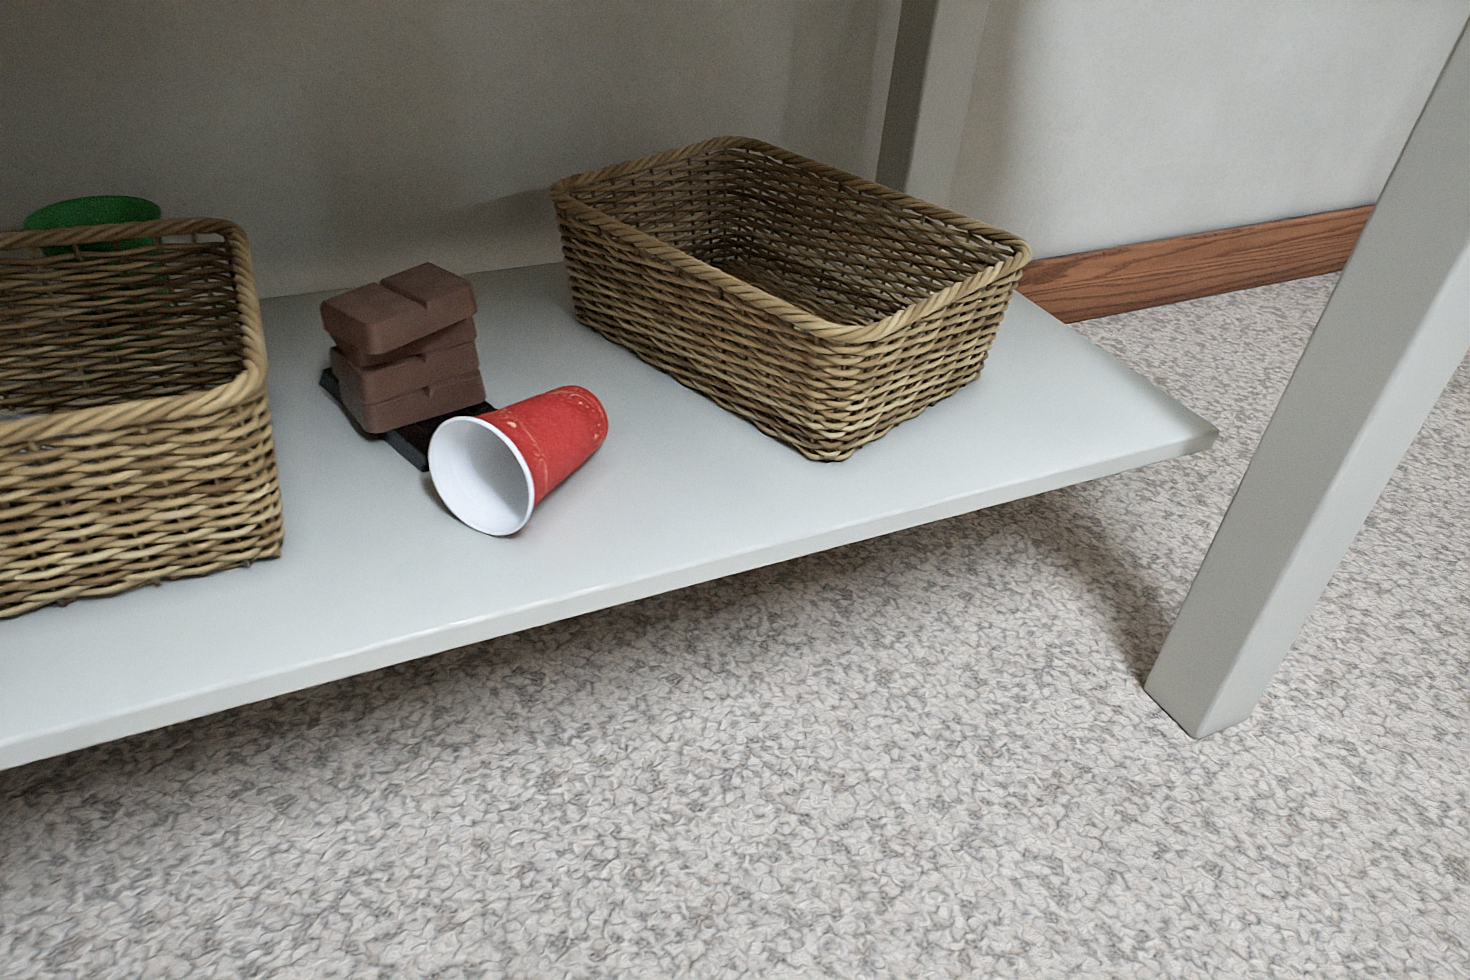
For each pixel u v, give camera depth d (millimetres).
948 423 751
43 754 492
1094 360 843
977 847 707
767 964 631
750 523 641
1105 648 873
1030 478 701
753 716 790
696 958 631
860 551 961
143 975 609
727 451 705
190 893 651
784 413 694
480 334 823
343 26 817
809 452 698
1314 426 639
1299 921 678
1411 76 1393
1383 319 586
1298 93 1321
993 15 1061
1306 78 1311
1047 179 1226
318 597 566
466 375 700
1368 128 1420
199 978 608
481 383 707
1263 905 685
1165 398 798
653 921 649
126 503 518
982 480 693
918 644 864
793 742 771
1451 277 549
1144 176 1292
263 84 817
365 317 628
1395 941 671
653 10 910
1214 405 1221
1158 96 1223
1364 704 839
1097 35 1133
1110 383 813
